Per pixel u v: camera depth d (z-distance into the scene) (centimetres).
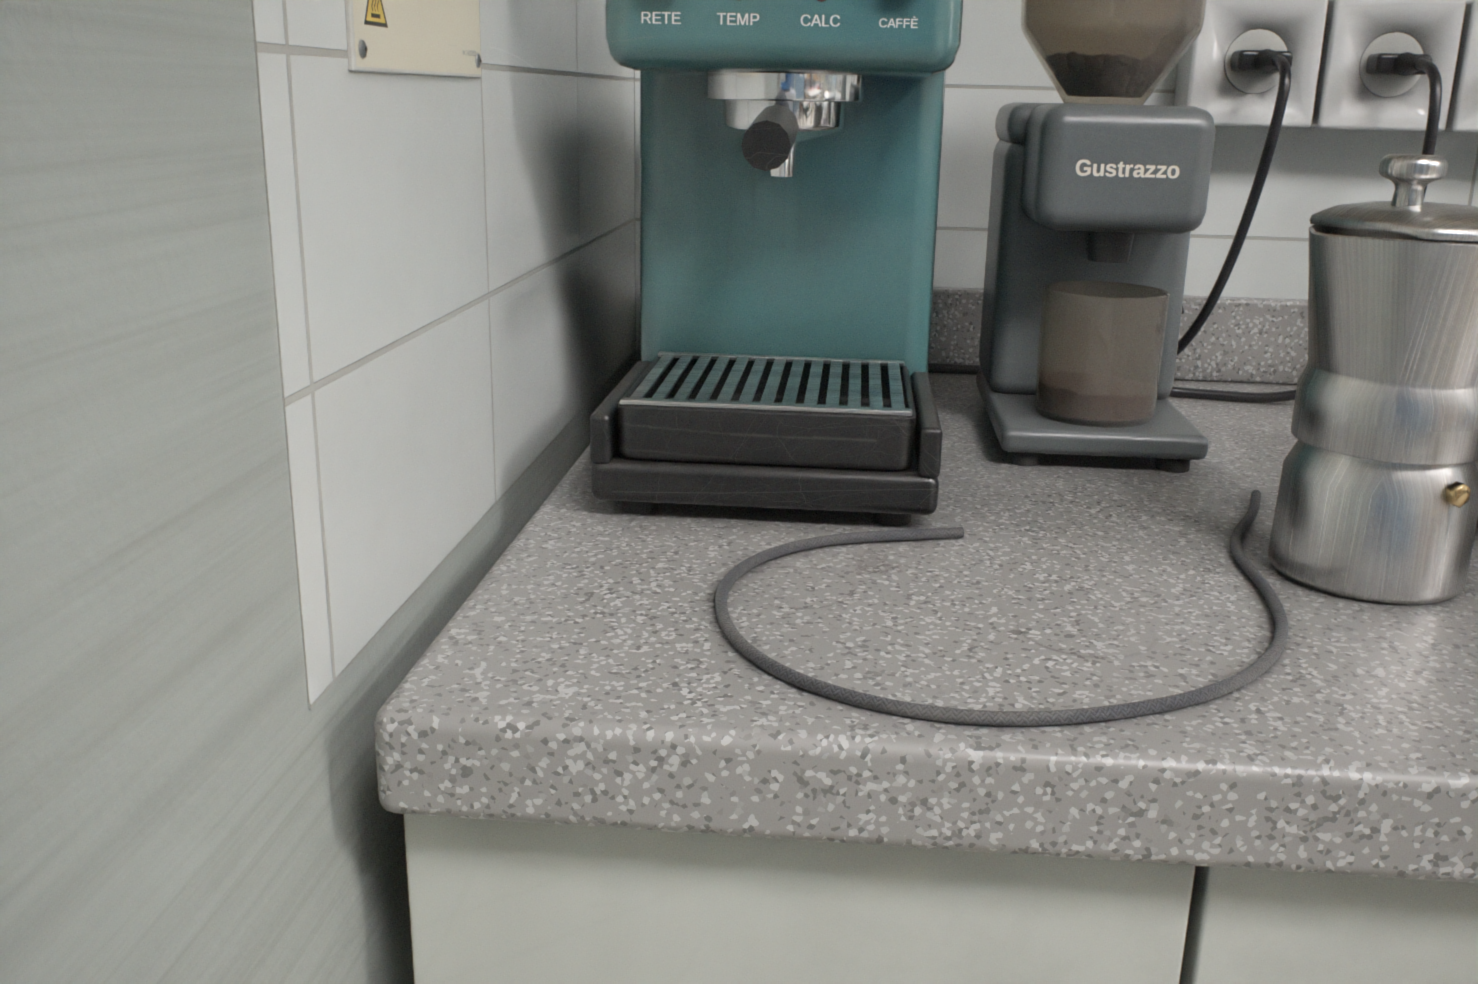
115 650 30.2
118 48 29.2
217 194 34.1
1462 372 49.6
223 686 35.7
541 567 54.3
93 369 28.8
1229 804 39.6
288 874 40.5
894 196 67.9
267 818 38.8
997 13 91.3
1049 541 58.9
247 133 35.6
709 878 44.2
